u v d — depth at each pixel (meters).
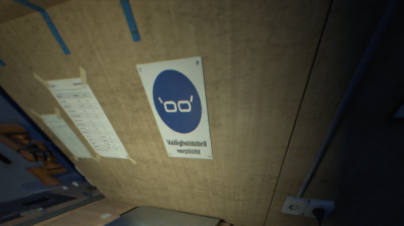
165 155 0.576
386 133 0.335
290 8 0.250
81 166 0.813
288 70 0.306
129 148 0.605
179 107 0.422
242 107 0.379
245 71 0.326
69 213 0.879
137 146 0.584
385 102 0.300
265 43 0.288
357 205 0.495
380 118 0.320
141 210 0.810
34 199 1.016
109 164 0.725
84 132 0.610
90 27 0.348
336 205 0.519
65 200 1.002
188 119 0.441
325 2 0.237
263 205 0.626
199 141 0.484
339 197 0.492
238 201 0.653
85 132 0.608
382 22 0.228
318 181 0.471
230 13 0.273
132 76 0.400
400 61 0.258
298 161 0.442
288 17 0.258
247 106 0.375
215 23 0.287
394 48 0.250
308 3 0.242
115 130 0.556
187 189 0.694
